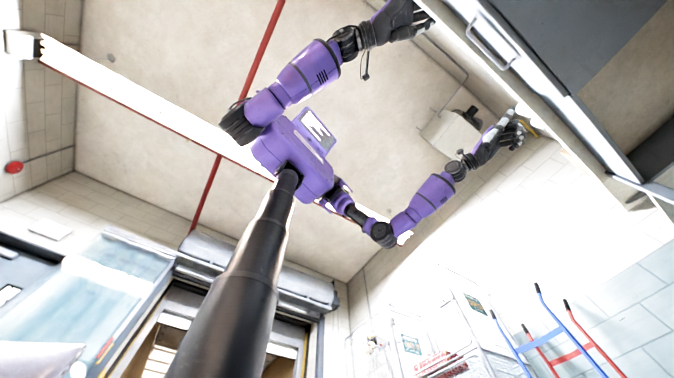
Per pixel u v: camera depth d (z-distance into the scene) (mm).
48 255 2492
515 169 2649
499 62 577
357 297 4255
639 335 1315
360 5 2450
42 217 2652
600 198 1819
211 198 3658
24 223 2499
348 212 1281
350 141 3237
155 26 2480
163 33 2517
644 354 1262
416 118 3096
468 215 2941
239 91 2859
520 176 2553
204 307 448
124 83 2272
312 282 3796
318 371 3050
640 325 1331
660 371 1181
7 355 779
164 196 3616
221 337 388
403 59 2729
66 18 2263
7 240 2367
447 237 3075
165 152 3239
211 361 354
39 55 2099
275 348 3486
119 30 2482
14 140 2349
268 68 2738
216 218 3866
